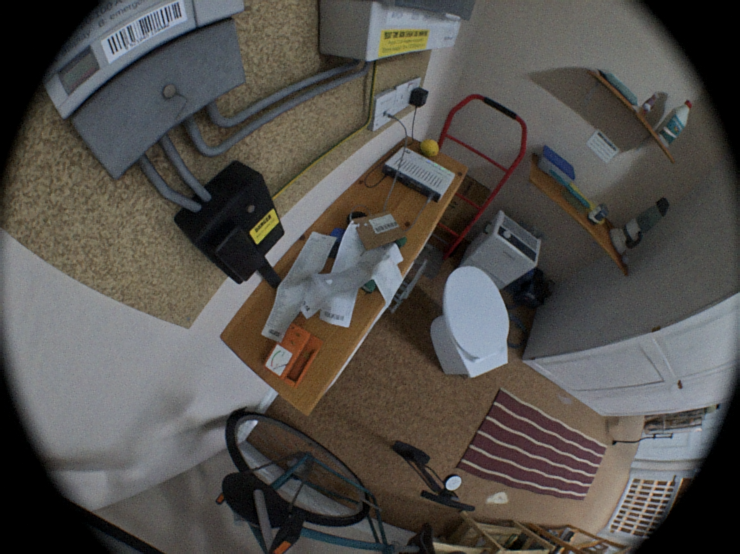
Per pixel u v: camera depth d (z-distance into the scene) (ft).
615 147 1.737
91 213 0.302
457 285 3.441
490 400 4.040
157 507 0.697
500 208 4.280
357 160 1.814
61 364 0.239
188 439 1.433
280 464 3.186
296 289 1.502
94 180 0.271
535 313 4.944
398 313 4.660
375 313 1.562
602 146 1.910
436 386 4.121
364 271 1.594
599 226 2.448
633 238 1.982
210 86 0.342
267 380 1.297
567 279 4.206
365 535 2.244
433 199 1.969
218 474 1.951
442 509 2.958
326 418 3.703
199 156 0.603
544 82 1.885
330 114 1.094
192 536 0.683
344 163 1.664
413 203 1.970
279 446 3.348
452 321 3.206
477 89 2.657
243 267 0.833
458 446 3.613
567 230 3.473
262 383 2.842
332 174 1.616
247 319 1.439
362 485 2.459
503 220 3.724
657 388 1.584
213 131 0.591
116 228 0.415
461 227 5.121
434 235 5.194
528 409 3.939
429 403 3.974
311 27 0.561
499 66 2.124
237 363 1.839
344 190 1.956
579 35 0.939
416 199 1.993
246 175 0.719
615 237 2.292
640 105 0.963
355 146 1.563
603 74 1.004
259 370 1.315
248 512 0.850
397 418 3.817
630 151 1.562
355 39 0.587
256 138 0.793
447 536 2.595
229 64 0.337
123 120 0.201
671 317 1.101
